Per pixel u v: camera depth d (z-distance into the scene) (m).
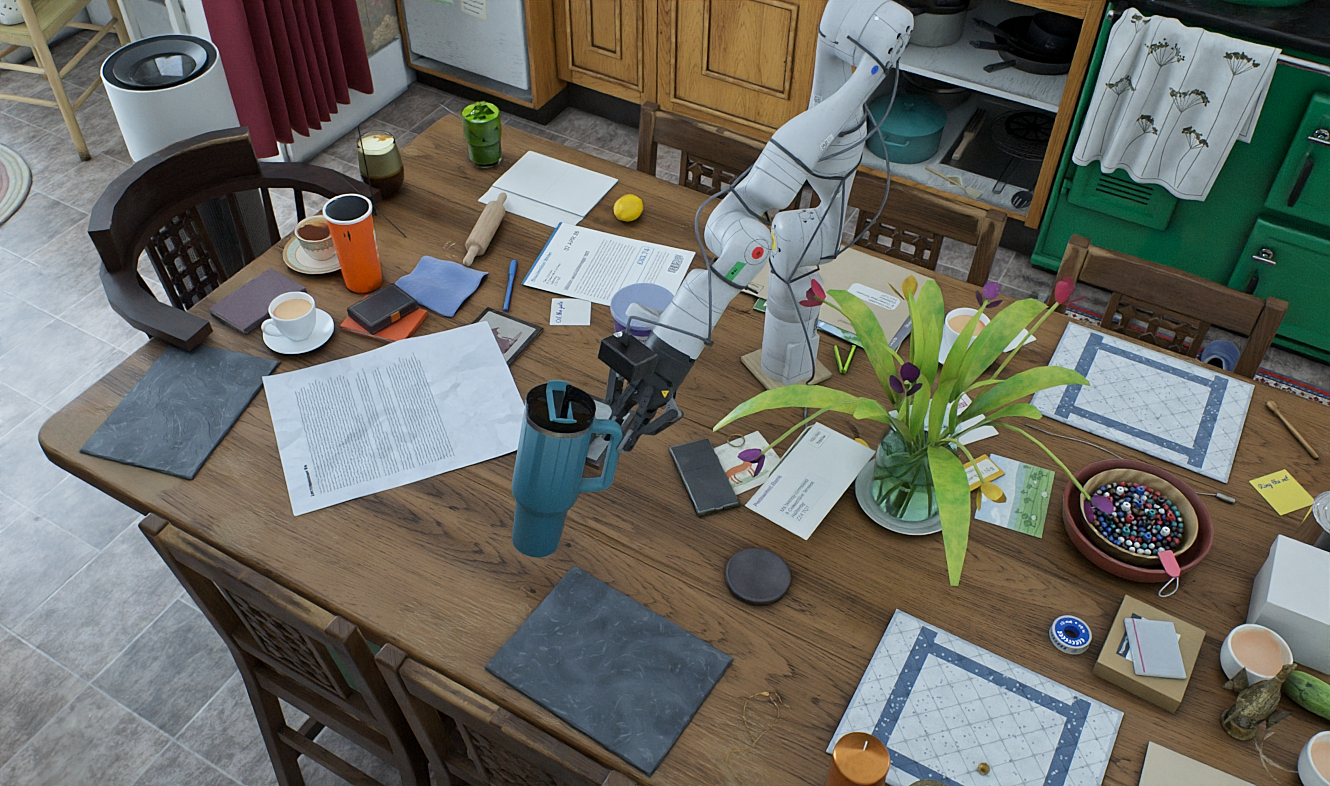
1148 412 1.981
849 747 1.390
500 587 1.722
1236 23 2.682
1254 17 2.689
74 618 2.562
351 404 1.990
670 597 1.711
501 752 1.561
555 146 2.561
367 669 1.603
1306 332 3.060
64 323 3.253
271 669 1.982
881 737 1.549
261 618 1.714
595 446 1.916
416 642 1.655
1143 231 3.161
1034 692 1.598
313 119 3.598
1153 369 2.056
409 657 1.659
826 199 1.729
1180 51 2.712
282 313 2.067
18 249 3.488
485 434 1.940
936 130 3.494
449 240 2.317
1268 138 2.831
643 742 1.541
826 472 1.796
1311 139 2.710
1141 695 1.595
